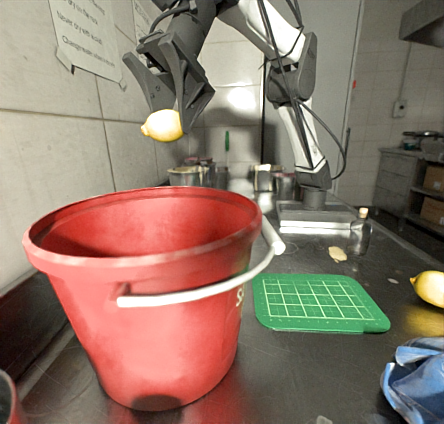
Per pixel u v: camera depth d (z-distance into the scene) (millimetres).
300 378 259
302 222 654
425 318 334
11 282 272
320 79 1214
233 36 1168
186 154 1287
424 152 2324
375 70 2791
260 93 1241
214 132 1325
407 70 2746
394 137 3009
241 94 1250
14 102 281
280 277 433
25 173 296
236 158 1361
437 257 2152
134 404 229
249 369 271
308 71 502
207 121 1309
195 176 561
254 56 1189
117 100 529
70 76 378
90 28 427
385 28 2654
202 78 345
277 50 445
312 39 485
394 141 3024
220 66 1216
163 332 187
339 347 294
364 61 2771
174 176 566
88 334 198
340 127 1280
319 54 1179
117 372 210
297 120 537
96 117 448
